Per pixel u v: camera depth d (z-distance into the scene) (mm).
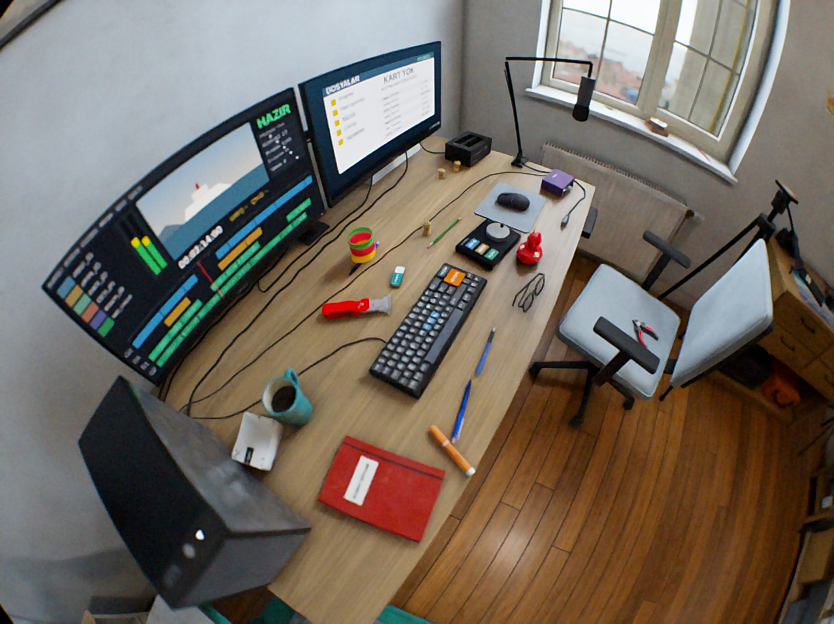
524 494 1128
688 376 724
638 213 1358
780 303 784
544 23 1015
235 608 777
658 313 1057
